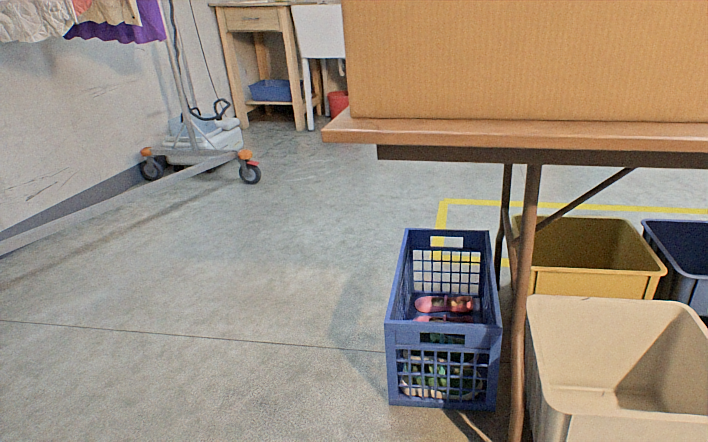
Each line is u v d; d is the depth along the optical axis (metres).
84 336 1.248
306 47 2.907
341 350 1.186
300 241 1.726
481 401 1.005
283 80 3.414
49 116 1.805
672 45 0.501
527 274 0.769
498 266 1.377
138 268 1.564
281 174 2.395
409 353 0.952
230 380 1.096
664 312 0.954
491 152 0.567
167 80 2.501
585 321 0.983
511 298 1.382
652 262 1.118
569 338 1.005
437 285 1.450
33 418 1.002
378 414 1.001
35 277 1.520
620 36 0.502
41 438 0.956
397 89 0.554
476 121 0.554
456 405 1.004
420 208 1.985
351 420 0.988
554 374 1.050
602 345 1.003
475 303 1.348
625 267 1.283
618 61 0.514
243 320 1.302
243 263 1.586
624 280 1.076
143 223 1.883
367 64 0.545
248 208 2.007
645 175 2.315
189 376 1.110
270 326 1.277
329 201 2.066
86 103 1.977
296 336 1.237
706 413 0.839
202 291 1.435
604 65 0.517
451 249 1.304
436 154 0.578
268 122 3.425
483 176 2.331
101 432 0.968
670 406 0.969
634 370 1.021
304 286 1.454
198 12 2.761
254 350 1.190
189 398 1.048
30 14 1.304
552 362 1.037
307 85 3.036
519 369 0.801
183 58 2.438
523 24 0.507
